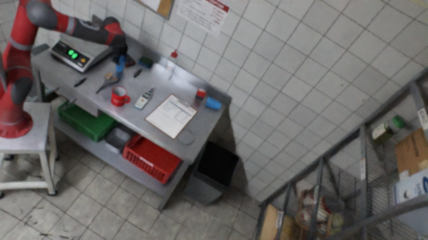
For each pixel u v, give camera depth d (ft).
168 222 7.089
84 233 6.158
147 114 5.400
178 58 6.257
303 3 4.511
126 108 5.303
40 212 6.053
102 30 4.263
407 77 4.547
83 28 3.991
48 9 3.558
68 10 6.629
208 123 5.859
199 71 6.255
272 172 7.455
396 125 4.518
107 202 6.827
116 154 6.897
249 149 7.237
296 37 4.923
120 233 6.478
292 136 6.395
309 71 5.233
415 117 4.924
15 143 4.606
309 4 4.483
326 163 6.507
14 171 6.380
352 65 4.830
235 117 6.713
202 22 5.451
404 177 4.423
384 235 5.096
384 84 4.794
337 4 4.304
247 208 8.228
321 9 4.456
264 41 5.207
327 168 5.972
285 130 6.363
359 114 5.373
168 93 5.982
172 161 7.327
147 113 5.416
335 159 6.324
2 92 4.015
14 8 6.702
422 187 3.758
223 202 8.055
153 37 6.159
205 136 5.597
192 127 5.620
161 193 6.690
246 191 8.474
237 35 5.344
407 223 3.838
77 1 6.337
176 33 5.857
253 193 8.398
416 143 4.622
